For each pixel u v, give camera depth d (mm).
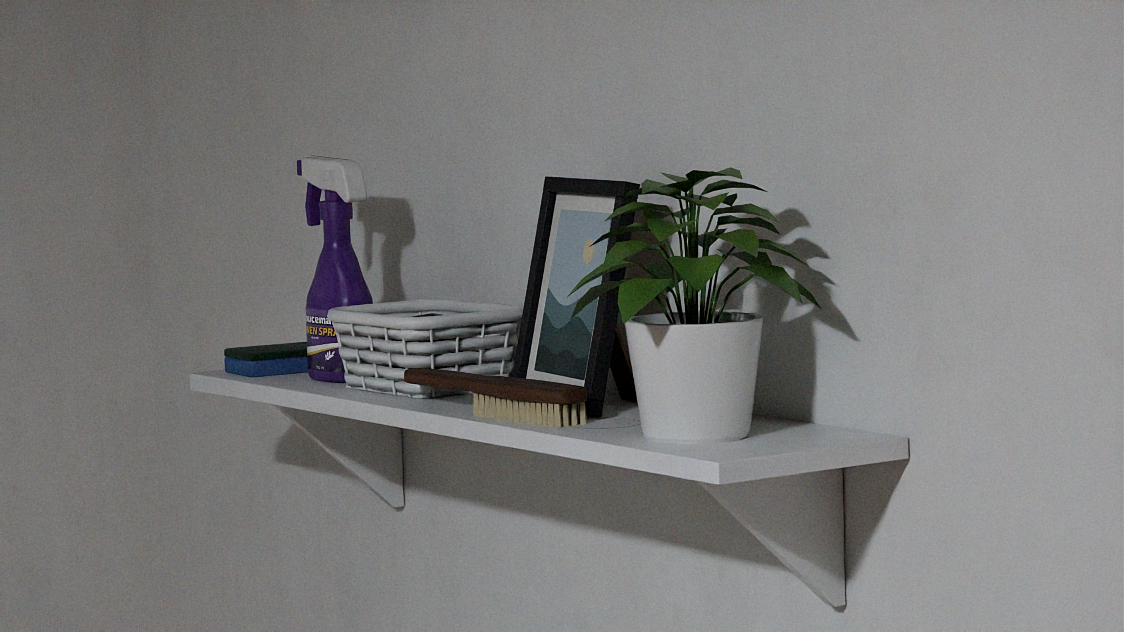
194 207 3341
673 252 2568
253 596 3294
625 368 2585
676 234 2562
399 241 2962
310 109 3095
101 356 3422
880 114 2319
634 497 2648
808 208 2404
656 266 2409
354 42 3007
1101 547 2149
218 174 3285
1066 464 2173
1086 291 2141
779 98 2425
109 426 3434
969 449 2262
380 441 2970
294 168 3135
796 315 2429
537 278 2624
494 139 2797
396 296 2976
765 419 2452
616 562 2680
